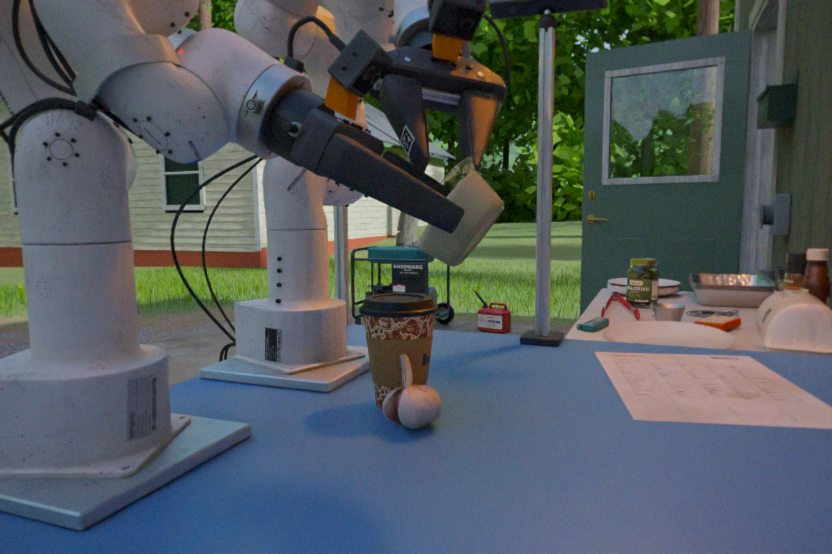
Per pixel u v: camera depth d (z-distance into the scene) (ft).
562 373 2.583
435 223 1.444
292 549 1.257
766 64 11.566
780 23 8.555
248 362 2.621
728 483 1.539
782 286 5.079
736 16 14.329
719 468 1.627
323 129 1.451
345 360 2.638
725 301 5.917
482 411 2.106
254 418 2.057
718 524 1.340
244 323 2.632
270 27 2.485
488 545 1.265
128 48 1.437
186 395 2.323
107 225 1.574
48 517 1.363
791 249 7.581
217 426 1.861
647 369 2.630
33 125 1.493
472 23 1.809
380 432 1.916
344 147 1.382
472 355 2.917
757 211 11.899
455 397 2.266
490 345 3.129
